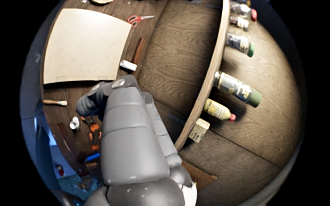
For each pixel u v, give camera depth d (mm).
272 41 125
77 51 201
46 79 116
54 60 125
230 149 335
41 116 279
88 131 434
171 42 459
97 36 237
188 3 340
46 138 301
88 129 431
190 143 458
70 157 314
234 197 251
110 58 343
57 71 157
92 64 285
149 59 557
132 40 437
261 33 160
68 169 770
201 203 409
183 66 441
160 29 486
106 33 261
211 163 392
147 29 466
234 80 246
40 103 300
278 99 173
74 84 285
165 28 465
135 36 436
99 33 236
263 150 215
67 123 293
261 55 205
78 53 209
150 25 462
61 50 135
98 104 52
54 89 190
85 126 408
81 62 239
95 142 479
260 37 175
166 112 525
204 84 238
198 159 435
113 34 288
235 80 245
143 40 484
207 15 310
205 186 381
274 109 192
